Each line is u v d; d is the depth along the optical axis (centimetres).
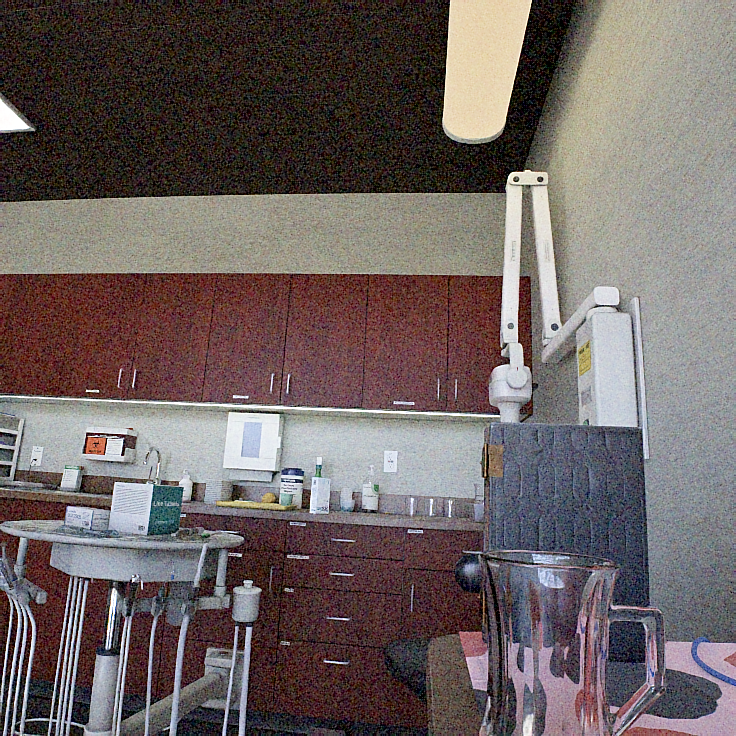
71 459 298.4
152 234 327.3
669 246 111.4
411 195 315.0
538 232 195.7
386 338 261.3
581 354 136.2
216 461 289.4
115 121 262.6
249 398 261.4
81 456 285.4
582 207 175.9
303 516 218.9
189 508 224.5
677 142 107.7
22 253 334.8
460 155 277.0
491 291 261.4
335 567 215.8
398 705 201.1
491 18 165.7
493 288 261.7
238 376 264.7
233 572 219.4
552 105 219.9
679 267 106.8
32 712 206.4
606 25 151.4
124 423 300.1
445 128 227.4
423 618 207.7
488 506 50.3
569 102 193.0
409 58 215.5
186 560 147.9
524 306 257.9
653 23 118.6
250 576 218.3
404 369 256.8
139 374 270.5
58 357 277.7
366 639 208.0
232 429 281.6
